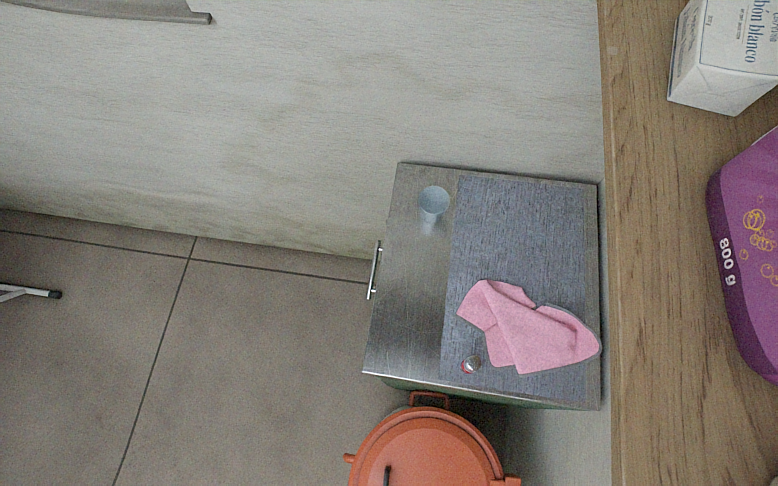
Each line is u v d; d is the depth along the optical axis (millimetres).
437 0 586
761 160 300
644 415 301
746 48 360
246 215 1508
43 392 1625
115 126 1058
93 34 755
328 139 957
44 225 1892
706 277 336
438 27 627
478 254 869
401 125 864
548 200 907
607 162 391
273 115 905
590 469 793
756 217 298
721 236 332
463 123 826
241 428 1553
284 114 895
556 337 788
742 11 375
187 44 744
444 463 958
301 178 1163
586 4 553
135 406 1593
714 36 367
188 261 1801
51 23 748
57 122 1084
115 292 1763
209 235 1808
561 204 903
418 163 990
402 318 827
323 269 1764
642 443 295
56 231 1878
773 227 285
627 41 428
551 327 791
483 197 916
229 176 1226
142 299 1747
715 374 310
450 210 909
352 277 1746
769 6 374
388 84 757
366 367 797
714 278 336
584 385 769
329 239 1612
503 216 898
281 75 782
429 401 1562
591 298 828
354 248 1667
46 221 1899
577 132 799
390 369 794
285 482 1482
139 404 1595
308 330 1674
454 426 994
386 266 868
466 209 907
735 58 356
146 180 1353
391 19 628
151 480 1498
